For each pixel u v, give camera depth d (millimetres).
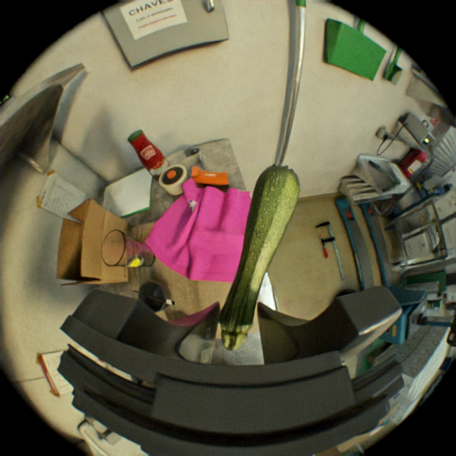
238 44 168
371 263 1046
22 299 111
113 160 516
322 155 716
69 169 360
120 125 370
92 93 186
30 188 177
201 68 250
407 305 457
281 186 99
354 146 599
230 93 362
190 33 96
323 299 1063
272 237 108
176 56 187
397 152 521
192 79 286
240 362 303
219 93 358
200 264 375
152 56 138
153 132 461
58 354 152
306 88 315
